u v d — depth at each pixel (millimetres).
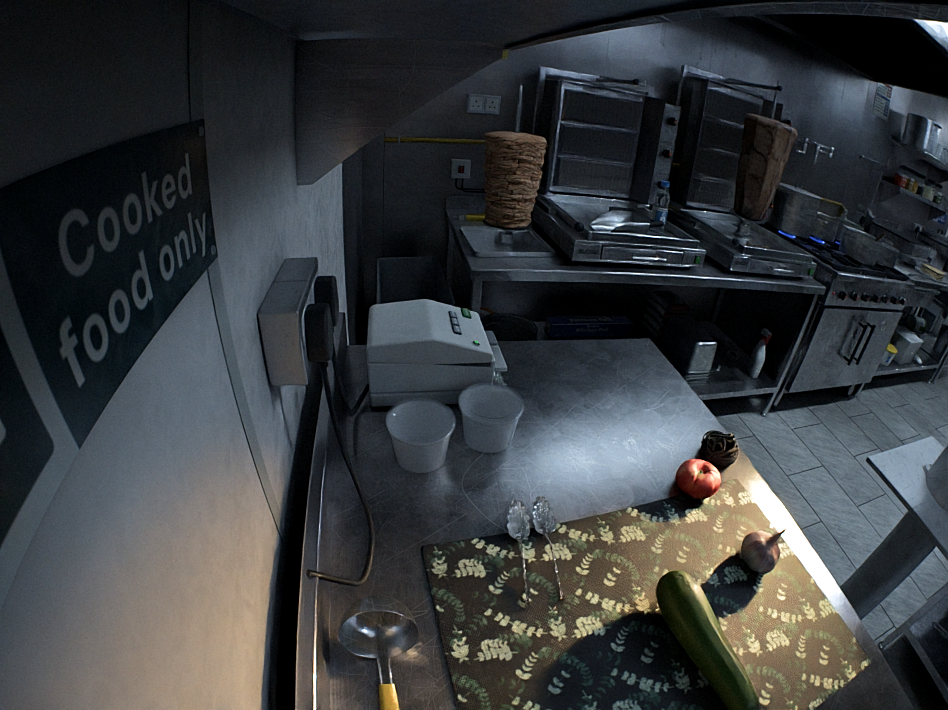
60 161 116
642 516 563
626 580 479
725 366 2269
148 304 197
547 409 747
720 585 467
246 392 372
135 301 183
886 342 2141
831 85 2006
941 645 850
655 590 466
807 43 1835
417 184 2059
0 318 91
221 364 312
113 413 163
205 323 281
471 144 1999
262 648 315
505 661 392
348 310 1423
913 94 2056
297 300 435
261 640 318
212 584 247
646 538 532
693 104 1886
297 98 517
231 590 278
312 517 446
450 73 537
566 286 2486
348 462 561
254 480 375
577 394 787
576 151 1883
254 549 348
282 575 424
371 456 626
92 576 127
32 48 83
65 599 107
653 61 1879
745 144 1694
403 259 2030
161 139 193
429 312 730
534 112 1852
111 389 160
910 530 662
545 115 1973
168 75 188
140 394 189
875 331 2059
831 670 347
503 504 574
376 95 537
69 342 130
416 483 593
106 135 143
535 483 609
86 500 134
